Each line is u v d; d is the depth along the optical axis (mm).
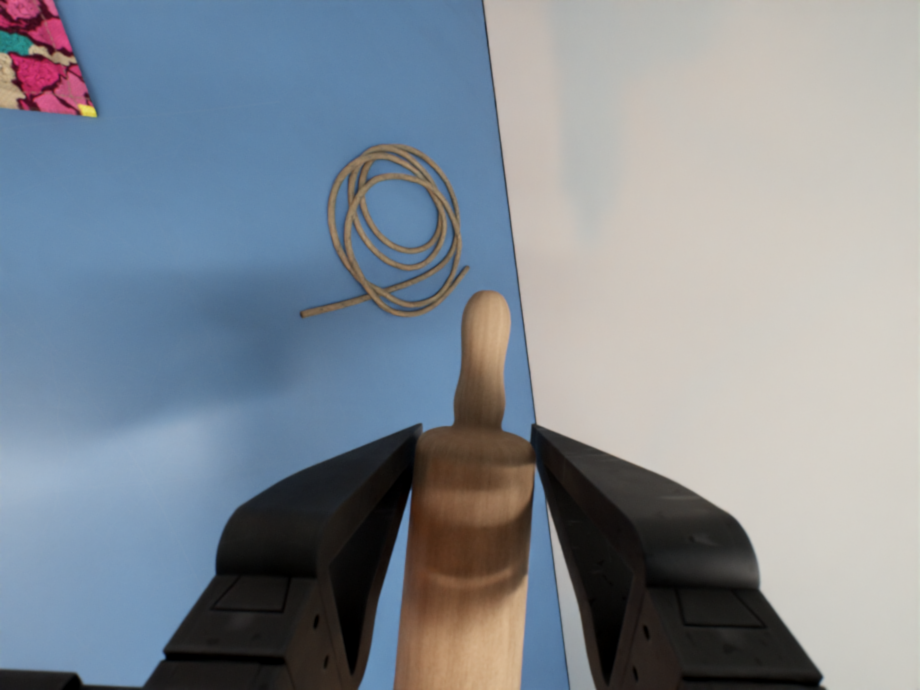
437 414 353
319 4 270
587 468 92
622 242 333
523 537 111
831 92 222
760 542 305
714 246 283
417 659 106
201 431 227
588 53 318
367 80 297
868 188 220
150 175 208
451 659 102
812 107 229
